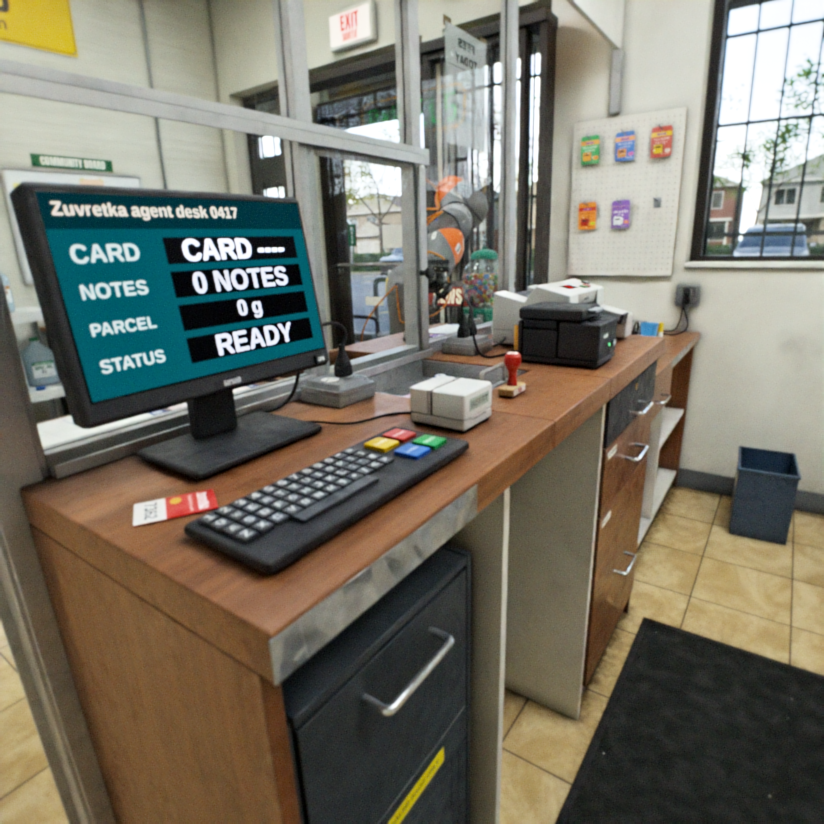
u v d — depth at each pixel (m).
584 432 1.186
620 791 1.204
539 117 2.499
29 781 1.268
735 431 2.512
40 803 1.215
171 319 0.664
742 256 2.424
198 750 0.533
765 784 1.200
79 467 0.699
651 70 2.330
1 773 1.289
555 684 1.411
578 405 0.930
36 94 0.598
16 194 0.539
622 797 1.190
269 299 0.787
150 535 0.534
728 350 2.443
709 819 1.132
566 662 1.373
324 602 0.435
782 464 2.328
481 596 0.841
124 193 0.618
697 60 2.224
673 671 1.543
